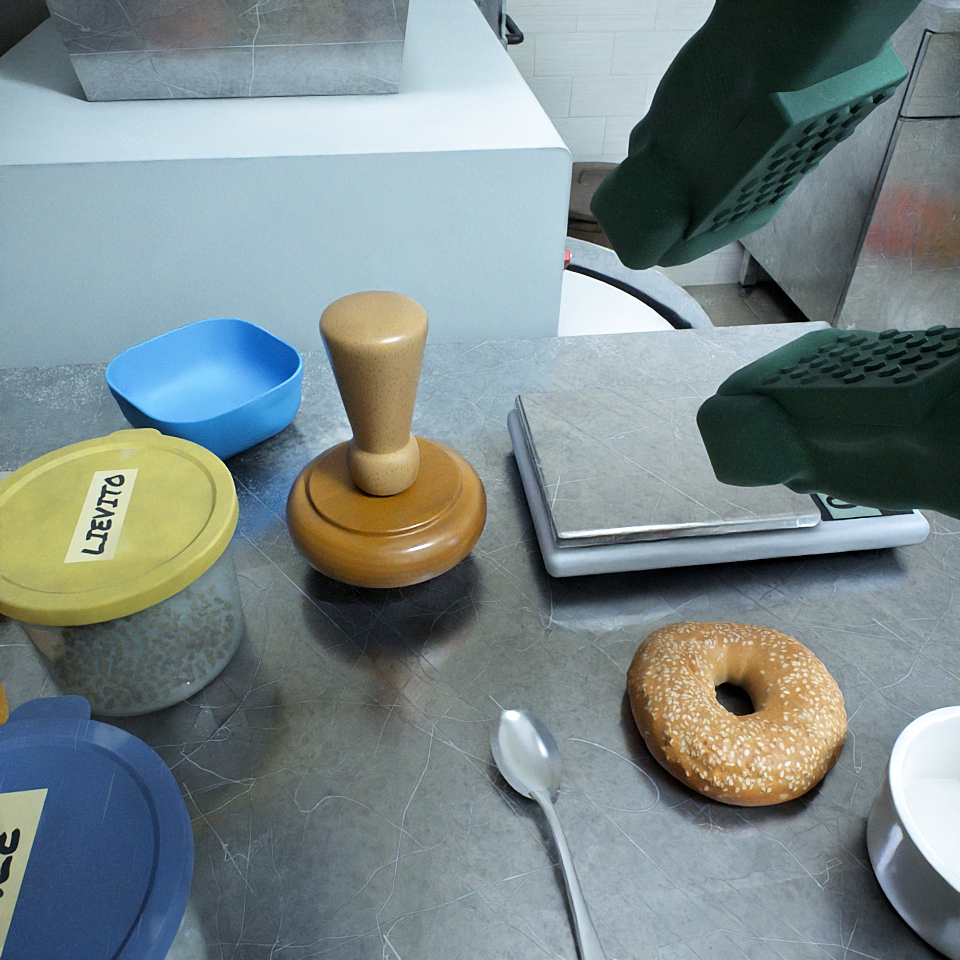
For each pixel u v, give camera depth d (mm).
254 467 489
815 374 124
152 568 317
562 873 302
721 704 367
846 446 121
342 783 335
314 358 582
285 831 320
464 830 321
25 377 559
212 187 557
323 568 385
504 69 725
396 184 573
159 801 242
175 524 336
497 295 636
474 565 430
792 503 416
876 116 1766
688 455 445
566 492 421
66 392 546
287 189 565
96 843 234
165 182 551
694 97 117
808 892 305
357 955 286
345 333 336
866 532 421
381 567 376
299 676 375
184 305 607
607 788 335
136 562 319
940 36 1589
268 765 341
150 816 241
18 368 567
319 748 347
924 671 382
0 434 510
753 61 105
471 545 398
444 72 715
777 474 130
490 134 590
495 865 311
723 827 323
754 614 407
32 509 341
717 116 115
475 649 388
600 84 2169
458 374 569
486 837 319
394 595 414
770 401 129
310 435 514
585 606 410
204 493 350
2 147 556
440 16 886
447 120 613
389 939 290
